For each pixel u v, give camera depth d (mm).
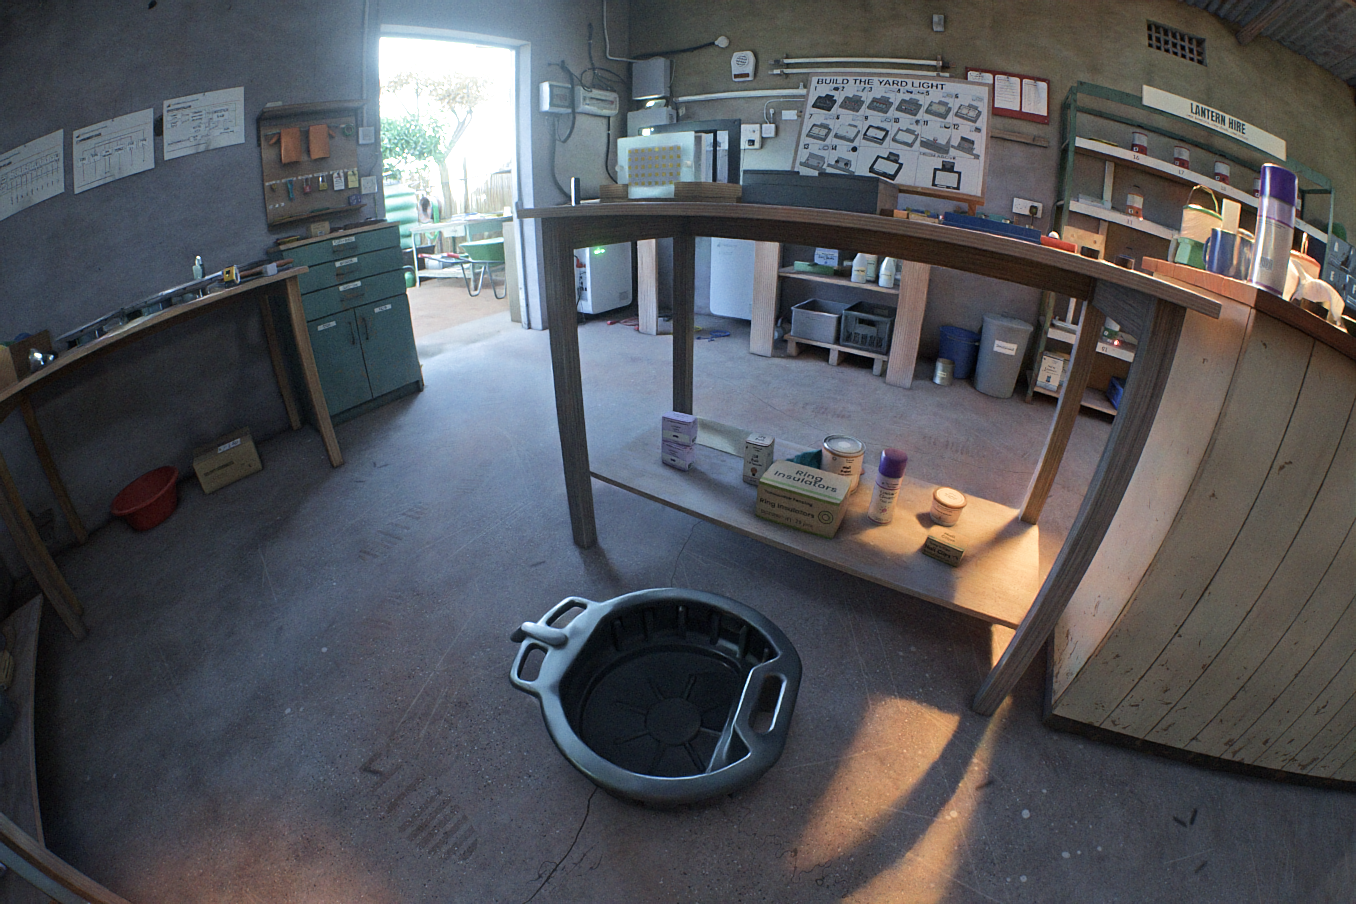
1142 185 1732
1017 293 2469
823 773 769
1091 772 654
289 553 1231
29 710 314
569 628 894
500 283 5426
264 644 919
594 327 3419
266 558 1198
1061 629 873
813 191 649
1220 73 1053
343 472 1665
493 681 940
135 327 862
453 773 739
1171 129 1457
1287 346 314
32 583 779
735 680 968
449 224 4770
